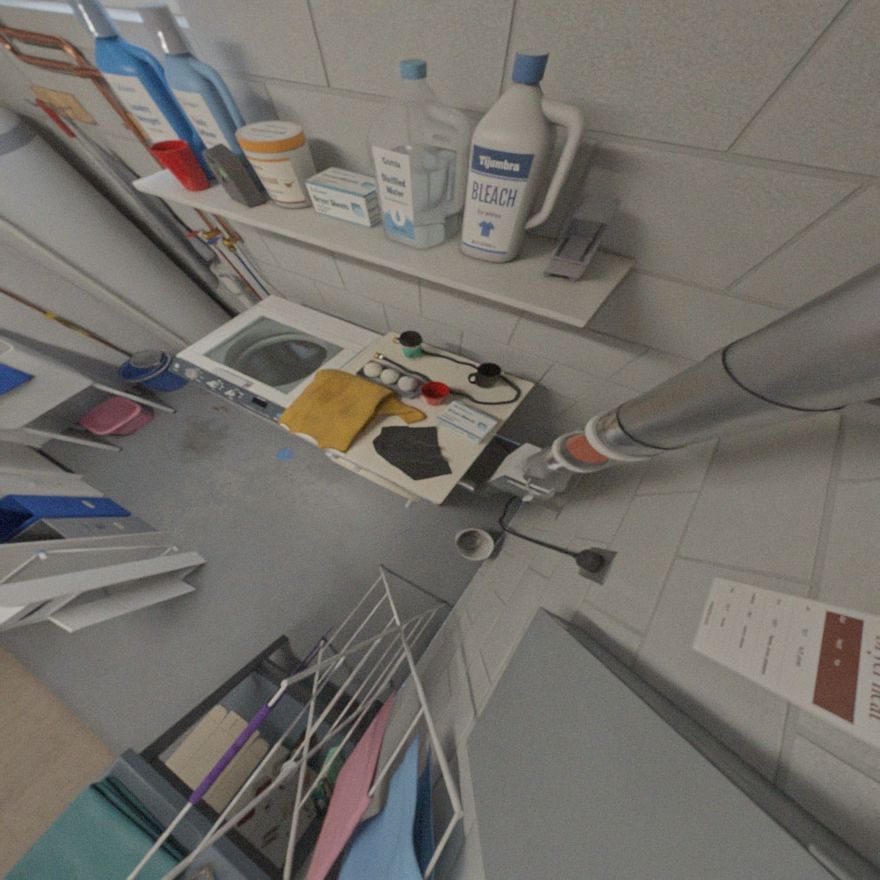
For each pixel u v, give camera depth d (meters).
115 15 0.632
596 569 0.675
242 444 1.926
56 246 1.190
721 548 0.457
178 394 2.122
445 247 0.607
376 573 1.558
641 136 0.429
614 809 0.271
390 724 1.143
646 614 0.492
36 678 1.365
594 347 0.845
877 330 0.148
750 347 0.206
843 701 0.258
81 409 1.994
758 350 0.200
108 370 1.976
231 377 1.027
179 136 0.669
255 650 1.406
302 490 1.776
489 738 0.478
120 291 1.435
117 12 0.648
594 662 0.402
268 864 0.663
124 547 1.399
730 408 0.231
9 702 1.325
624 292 0.655
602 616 0.574
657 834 0.236
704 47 0.343
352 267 1.019
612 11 0.349
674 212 0.491
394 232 0.596
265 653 1.257
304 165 0.614
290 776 0.935
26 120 1.109
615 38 0.364
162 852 0.599
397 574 1.554
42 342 1.643
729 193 0.441
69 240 1.189
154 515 1.714
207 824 0.654
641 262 0.584
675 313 0.646
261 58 0.562
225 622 1.461
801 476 0.427
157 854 0.597
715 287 0.564
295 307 1.232
